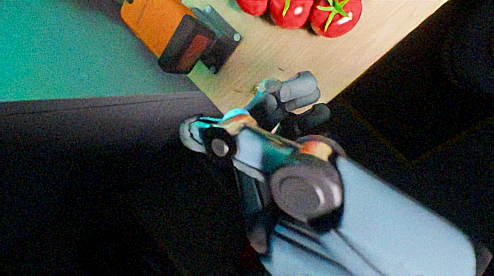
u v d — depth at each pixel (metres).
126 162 0.498
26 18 0.271
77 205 0.484
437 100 0.953
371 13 0.273
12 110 0.193
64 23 0.319
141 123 0.399
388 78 1.002
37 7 0.302
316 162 0.055
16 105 0.193
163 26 0.207
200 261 0.951
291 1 0.253
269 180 0.063
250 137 0.071
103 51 0.337
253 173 0.069
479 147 0.940
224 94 0.382
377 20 0.272
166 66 0.215
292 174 0.057
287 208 0.063
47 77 0.229
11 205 0.303
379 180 0.057
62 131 0.261
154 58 0.449
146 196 0.996
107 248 0.638
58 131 0.256
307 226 0.062
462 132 0.946
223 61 0.356
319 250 0.057
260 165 0.068
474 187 0.980
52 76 0.235
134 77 0.345
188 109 0.529
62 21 0.319
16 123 0.207
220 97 0.387
